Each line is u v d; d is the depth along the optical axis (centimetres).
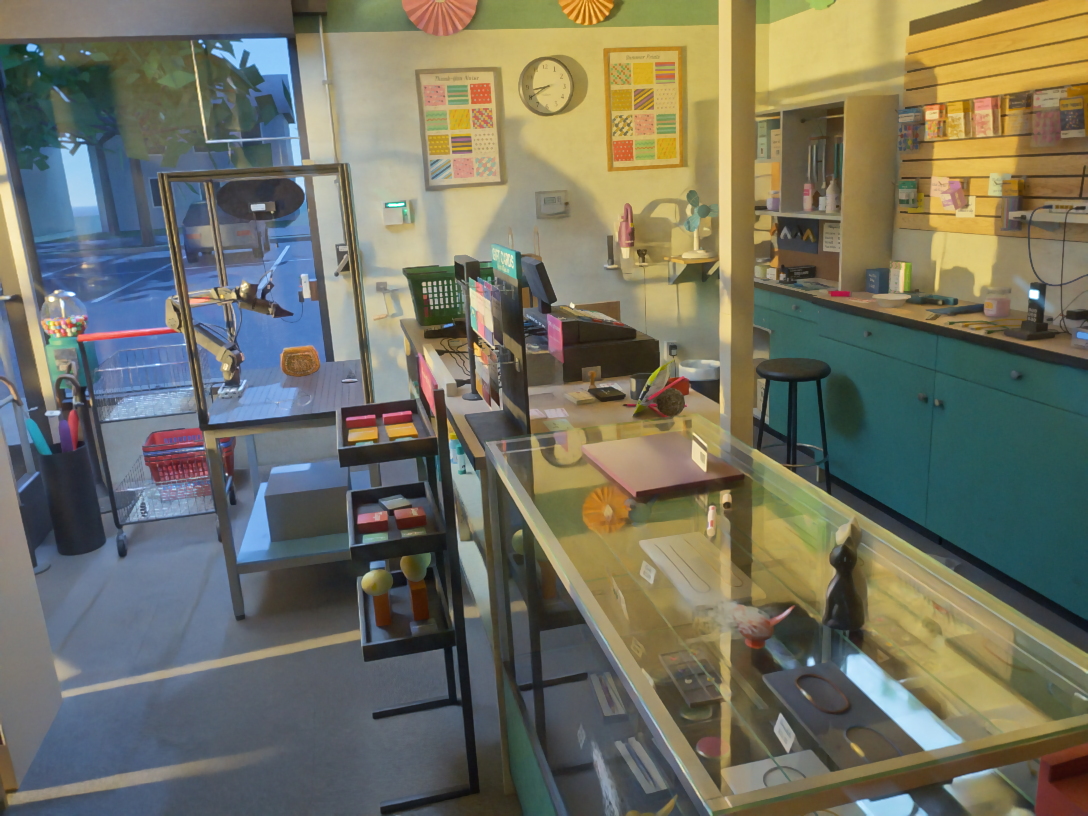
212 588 345.3
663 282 515.9
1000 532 301.3
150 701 270.5
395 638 209.1
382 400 492.4
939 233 375.1
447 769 231.6
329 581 345.5
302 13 428.3
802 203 455.0
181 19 410.3
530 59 467.1
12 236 430.0
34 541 392.5
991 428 299.8
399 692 267.7
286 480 340.0
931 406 329.6
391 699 264.3
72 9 398.9
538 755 171.3
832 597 106.5
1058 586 278.5
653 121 490.4
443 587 250.4
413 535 210.5
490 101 466.5
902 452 350.5
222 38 427.4
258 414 306.7
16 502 254.7
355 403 314.3
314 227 470.8
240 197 462.0
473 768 219.8
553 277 499.1
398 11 445.8
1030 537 287.9
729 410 198.8
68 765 242.1
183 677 282.9
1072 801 63.5
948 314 332.0
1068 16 297.9
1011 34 321.4
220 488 304.9
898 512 370.2
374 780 228.9
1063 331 293.2
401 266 477.0
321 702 264.9
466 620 308.9
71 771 239.5
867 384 368.9
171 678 282.7
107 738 253.2
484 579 260.3
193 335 289.7
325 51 442.1
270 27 420.1
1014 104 316.4
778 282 461.2
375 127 456.6
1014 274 336.1
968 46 343.1
